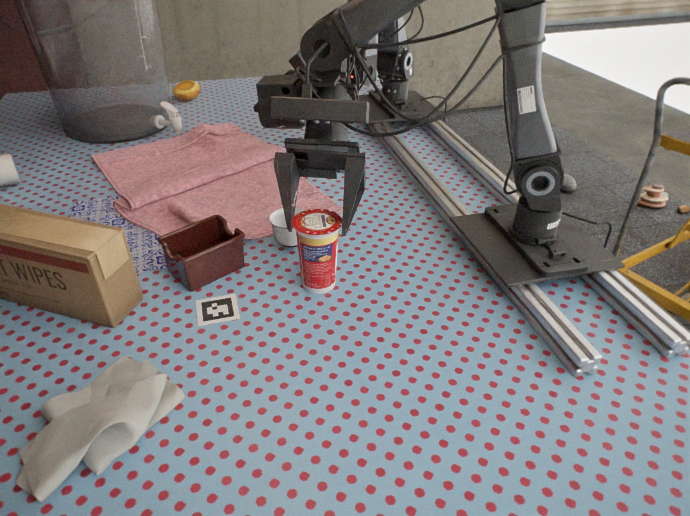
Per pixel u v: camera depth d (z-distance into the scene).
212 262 0.777
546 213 0.766
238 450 0.560
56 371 0.650
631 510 0.509
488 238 0.831
